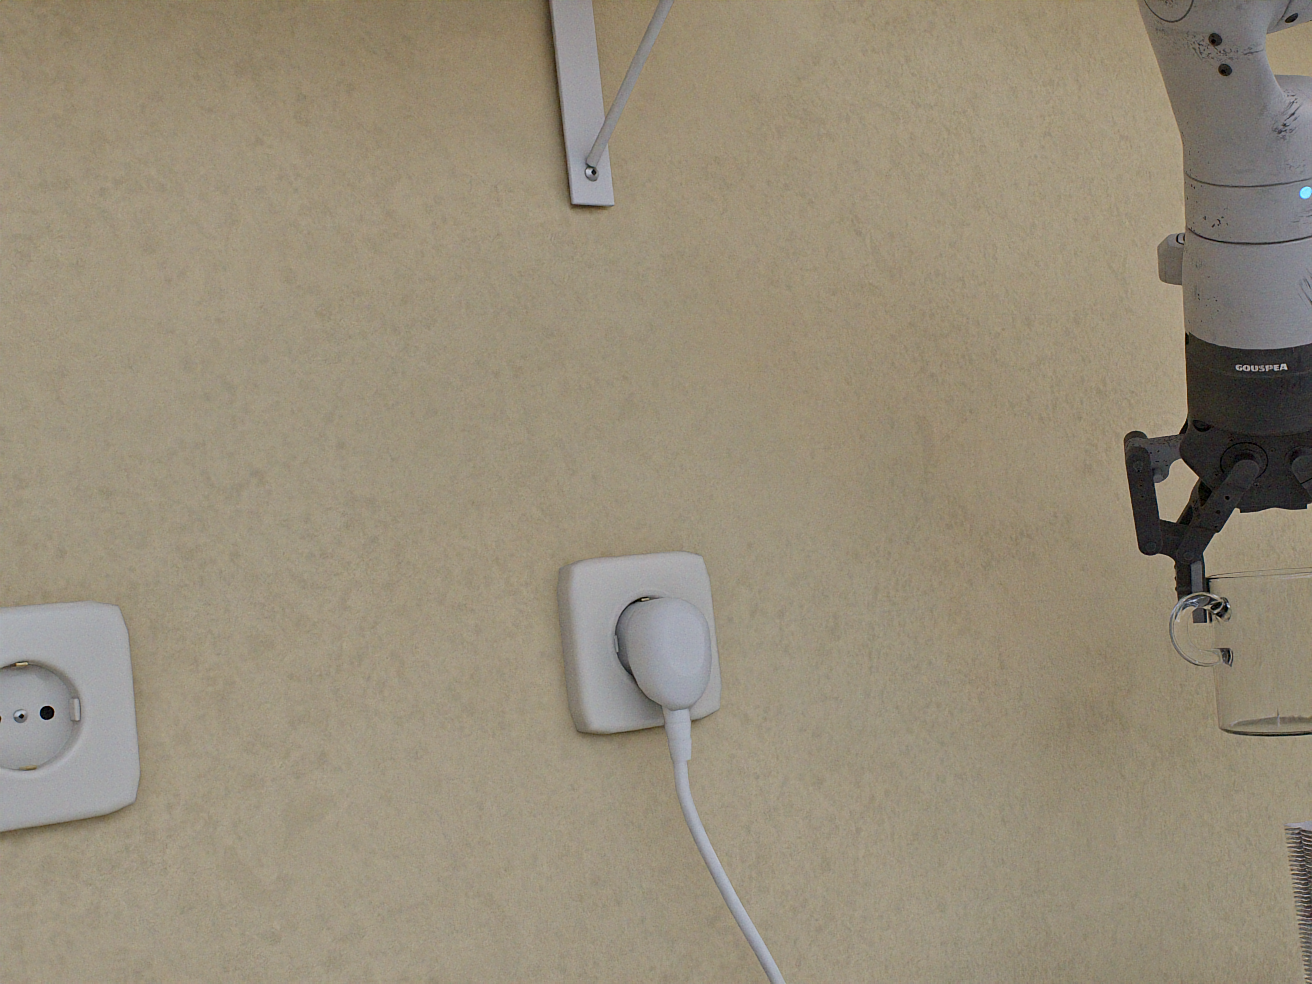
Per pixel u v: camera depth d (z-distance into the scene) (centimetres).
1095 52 101.9
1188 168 71.2
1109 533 96.6
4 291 61.2
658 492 77.7
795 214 85.2
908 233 90.0
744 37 84.7
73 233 63.0
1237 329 72.0
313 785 65.8
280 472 66.7
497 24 75.8
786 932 78.8
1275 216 69.0
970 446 90.7
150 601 62.9
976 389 91.5
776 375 83.0
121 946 60.6
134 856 61.3
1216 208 70.3
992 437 91.8
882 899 82.6
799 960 79.0
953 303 91.4
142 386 63.8
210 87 67.1
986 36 96.0
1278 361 71.9
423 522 70.2
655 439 78.0
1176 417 101.8
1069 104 99.7
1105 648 95.1
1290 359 71.8
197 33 67.1
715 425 80.3
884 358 87.6
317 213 69.2
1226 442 77.2
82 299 62.9
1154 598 98.3
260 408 66.5
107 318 63.3
